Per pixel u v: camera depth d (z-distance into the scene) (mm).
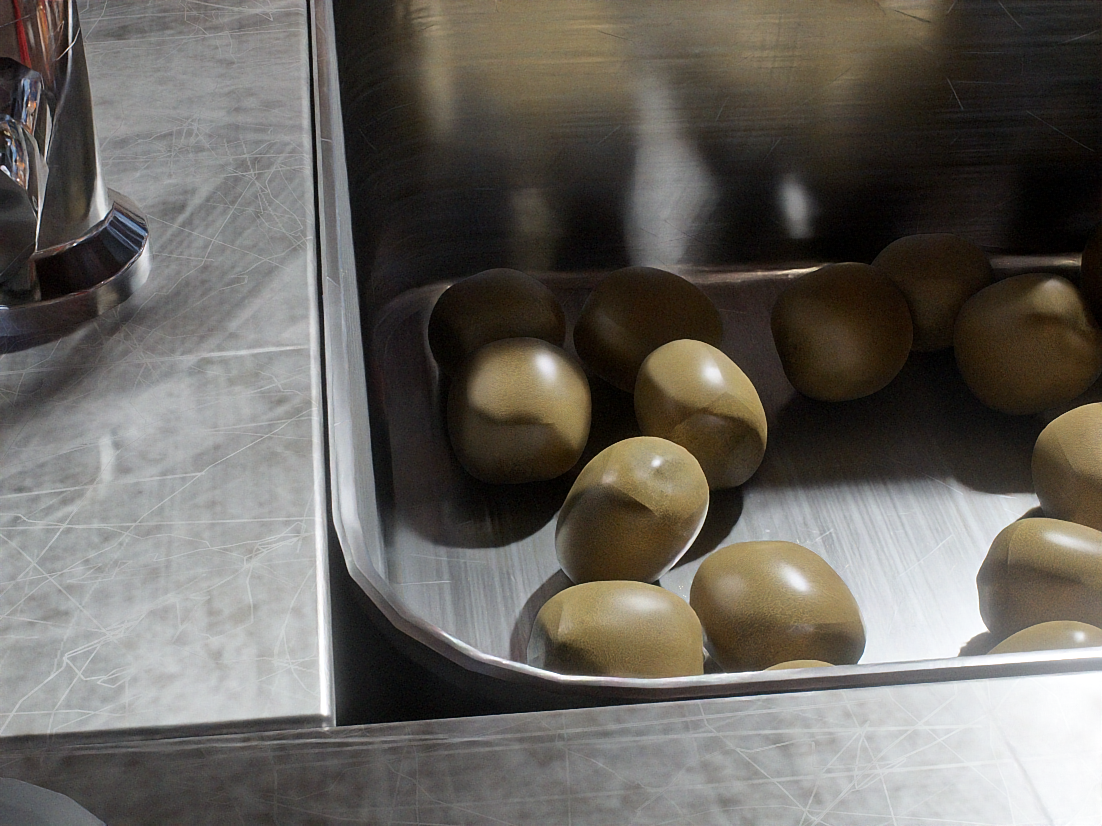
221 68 417
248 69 416
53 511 288
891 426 629
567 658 484
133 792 242
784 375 653
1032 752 252
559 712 256
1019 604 510
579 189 679
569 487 598
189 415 310
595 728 253
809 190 692
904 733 254
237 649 264
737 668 502
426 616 547
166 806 240
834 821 241
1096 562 506
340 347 328
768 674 263
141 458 300
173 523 287
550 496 594
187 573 277
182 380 318
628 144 671
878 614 552
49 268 327
